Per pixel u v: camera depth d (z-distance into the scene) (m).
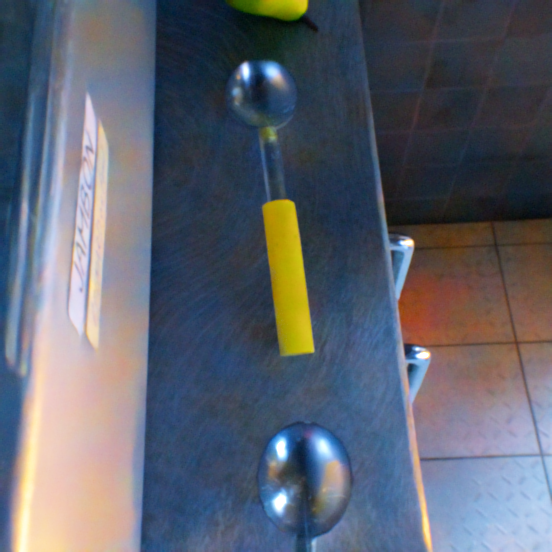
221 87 0.628
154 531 0.470
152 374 0.516
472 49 1.211
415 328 1.524
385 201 1.553
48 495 0.268
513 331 1.523
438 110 1.327
